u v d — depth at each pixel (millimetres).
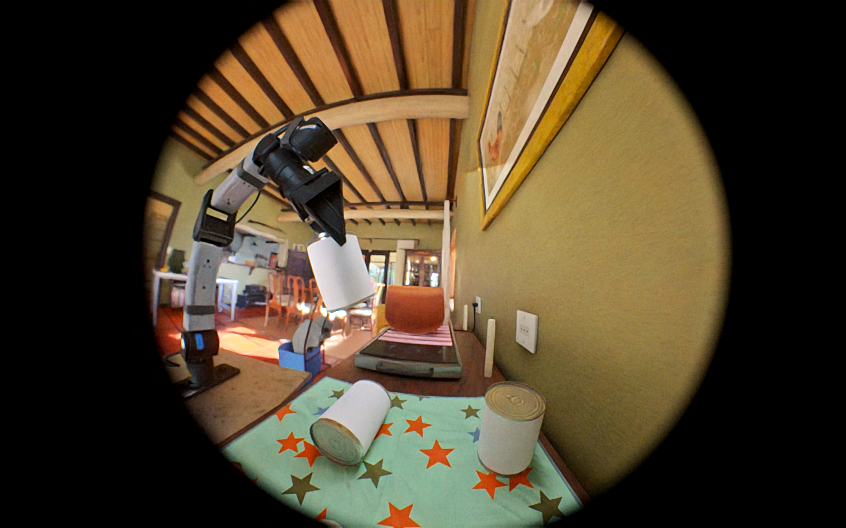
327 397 219
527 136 297
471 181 1141
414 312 581
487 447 120
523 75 250
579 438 103
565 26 86
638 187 93
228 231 215
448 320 840
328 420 117
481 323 713
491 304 592
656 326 71
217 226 182
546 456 108
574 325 182
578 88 120
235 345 1083
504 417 120
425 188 3301
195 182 1280
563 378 176
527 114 278
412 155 2340
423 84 1222
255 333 1569
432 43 807
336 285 183
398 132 1880
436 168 2650
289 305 2124
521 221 378
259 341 1410
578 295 183
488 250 679
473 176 1056
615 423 72
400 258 4922
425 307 584
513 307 400
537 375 242
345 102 1214
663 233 73
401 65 951
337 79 1046
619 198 118
